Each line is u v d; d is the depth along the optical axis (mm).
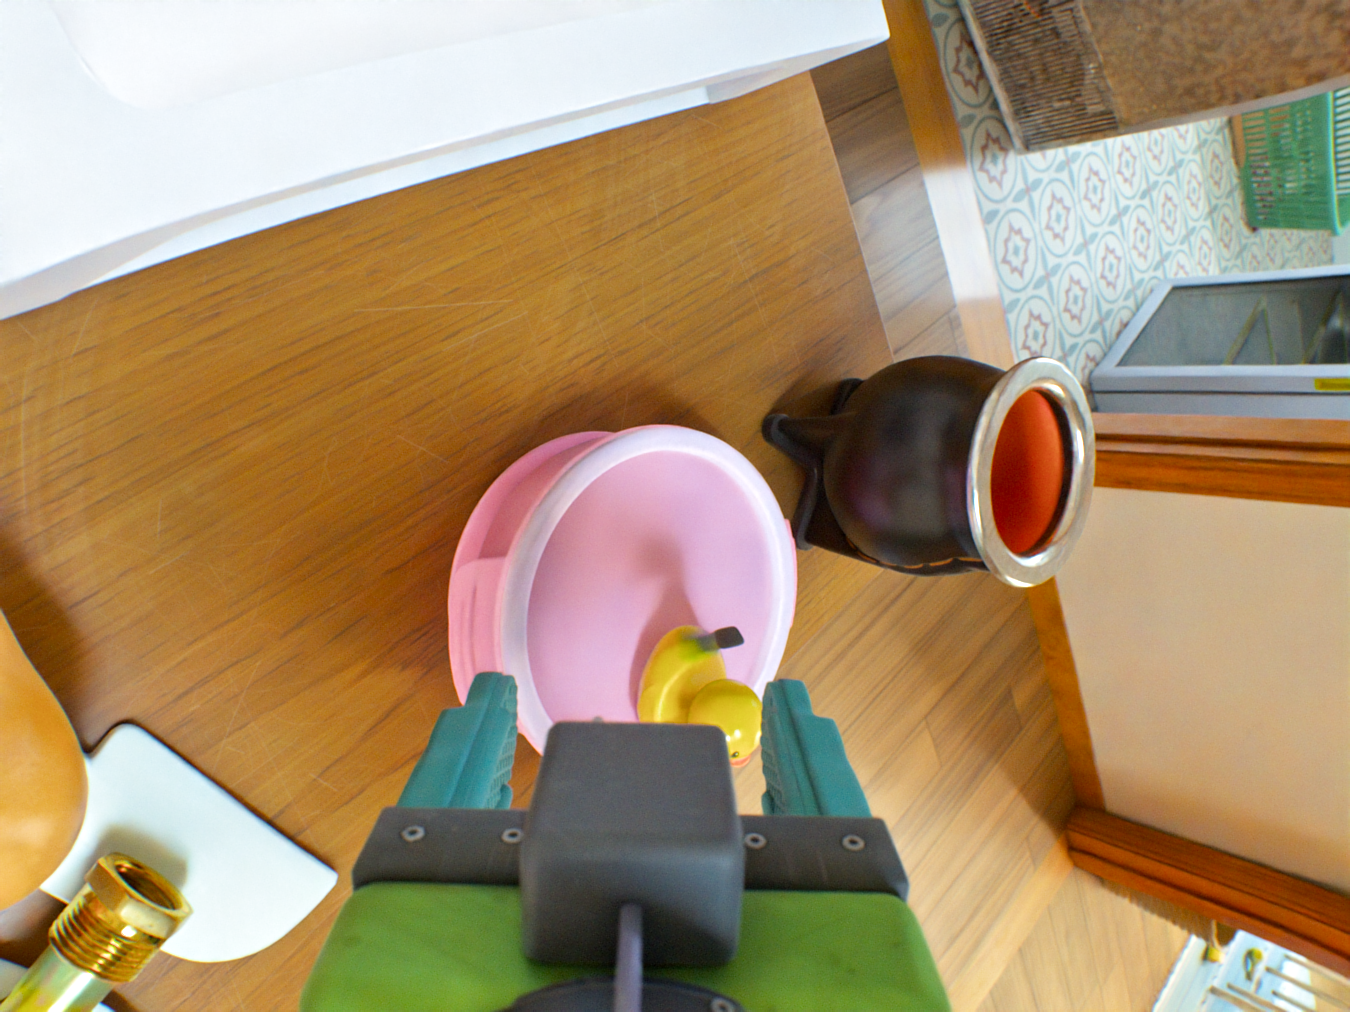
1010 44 1669
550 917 124
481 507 316
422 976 124
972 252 1800
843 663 1672
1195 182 2466
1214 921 2197
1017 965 2235
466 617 275
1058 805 2269
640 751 145
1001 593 1992
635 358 354
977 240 1807
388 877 147
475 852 152
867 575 459
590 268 337
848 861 153
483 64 201
